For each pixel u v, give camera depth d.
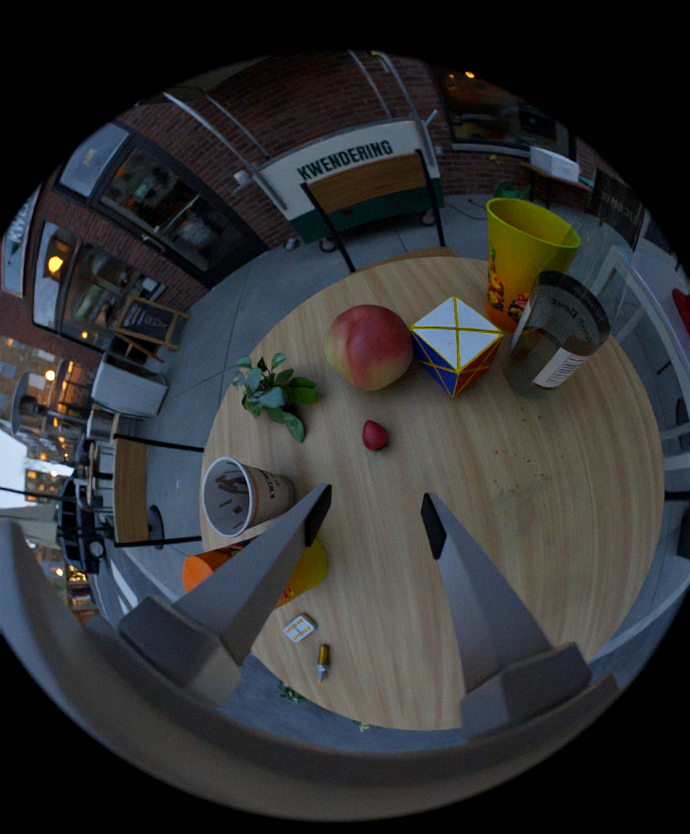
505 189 0.624
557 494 0.130
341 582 0.201
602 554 0.084
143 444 0.559
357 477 0.216
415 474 0.194
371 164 0.265
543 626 0.096
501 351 0.174
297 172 0.641
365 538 0.201
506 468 0.159
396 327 0.158
